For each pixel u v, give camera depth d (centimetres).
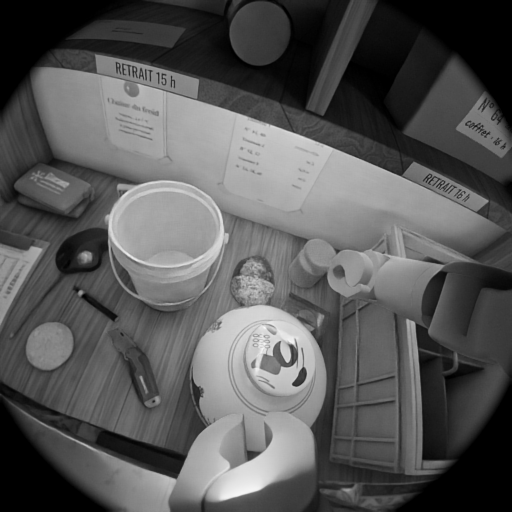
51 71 44.1
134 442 89.4
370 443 34.6
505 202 23.5
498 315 14.1
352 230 64.6
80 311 46.2
